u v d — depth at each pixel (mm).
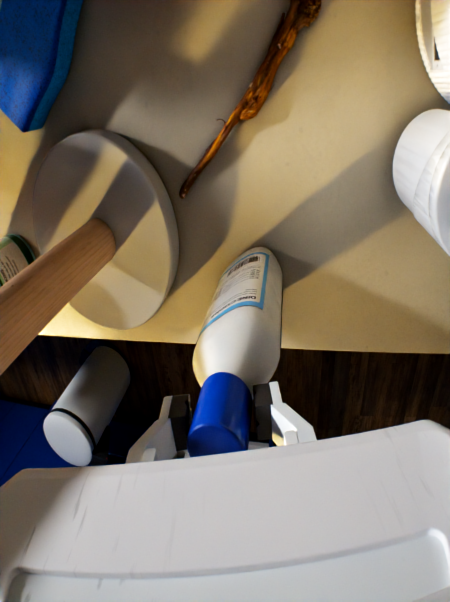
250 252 252
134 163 231
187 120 231
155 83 224
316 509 94
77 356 1673
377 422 1437
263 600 77
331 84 202
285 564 84
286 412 142
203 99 223
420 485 93
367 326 268
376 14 179
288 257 258
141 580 85
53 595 82
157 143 242
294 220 245
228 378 158
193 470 112
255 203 246
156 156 247
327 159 222
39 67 208
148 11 205
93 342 1592
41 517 101
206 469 112
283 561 83
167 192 257
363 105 203
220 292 229
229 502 100
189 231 267
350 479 100
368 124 207
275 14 192
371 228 235
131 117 238
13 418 1747
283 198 240
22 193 286
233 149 233
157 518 98
